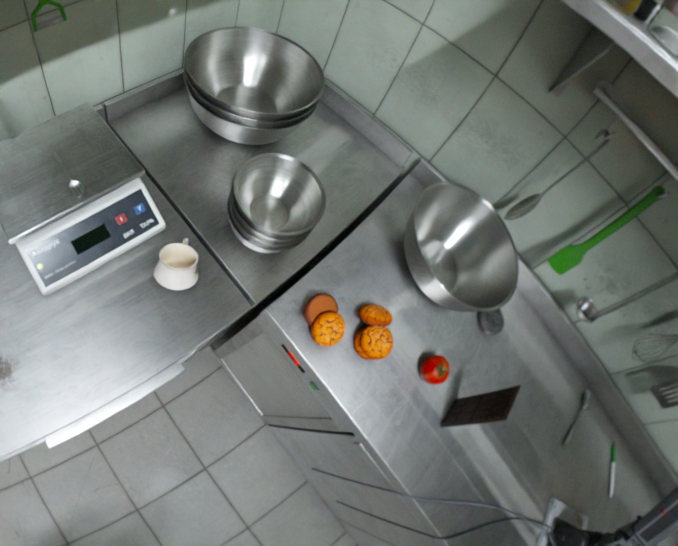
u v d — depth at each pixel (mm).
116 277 687
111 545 868
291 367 683
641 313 231
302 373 631
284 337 592
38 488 1013
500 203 563
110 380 565
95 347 604
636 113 227
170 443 1103
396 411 457
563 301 425
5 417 528
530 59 405
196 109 818
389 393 481
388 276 621
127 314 639
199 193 792
